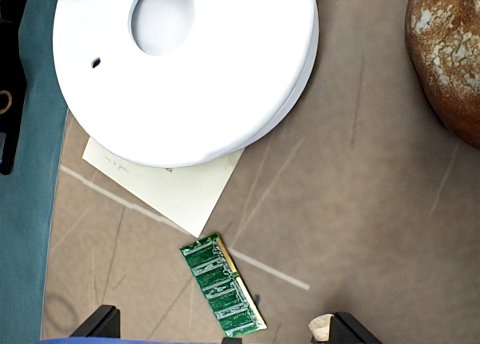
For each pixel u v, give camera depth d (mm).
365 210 206
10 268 302
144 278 258
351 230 210
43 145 269
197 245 238
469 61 135
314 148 210
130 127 187
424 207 196
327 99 204
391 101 194
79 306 282
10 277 304
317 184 212
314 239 217
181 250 243
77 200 267
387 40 190
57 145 265
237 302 236
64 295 286
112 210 258
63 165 267
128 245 258
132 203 252
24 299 302
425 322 203
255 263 230
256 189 223
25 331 308
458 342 198
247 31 165
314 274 220
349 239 211
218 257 235
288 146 214
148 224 250
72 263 278
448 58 143
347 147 204
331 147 207
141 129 185
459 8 134
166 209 243
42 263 287
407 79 189
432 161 191
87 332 111
